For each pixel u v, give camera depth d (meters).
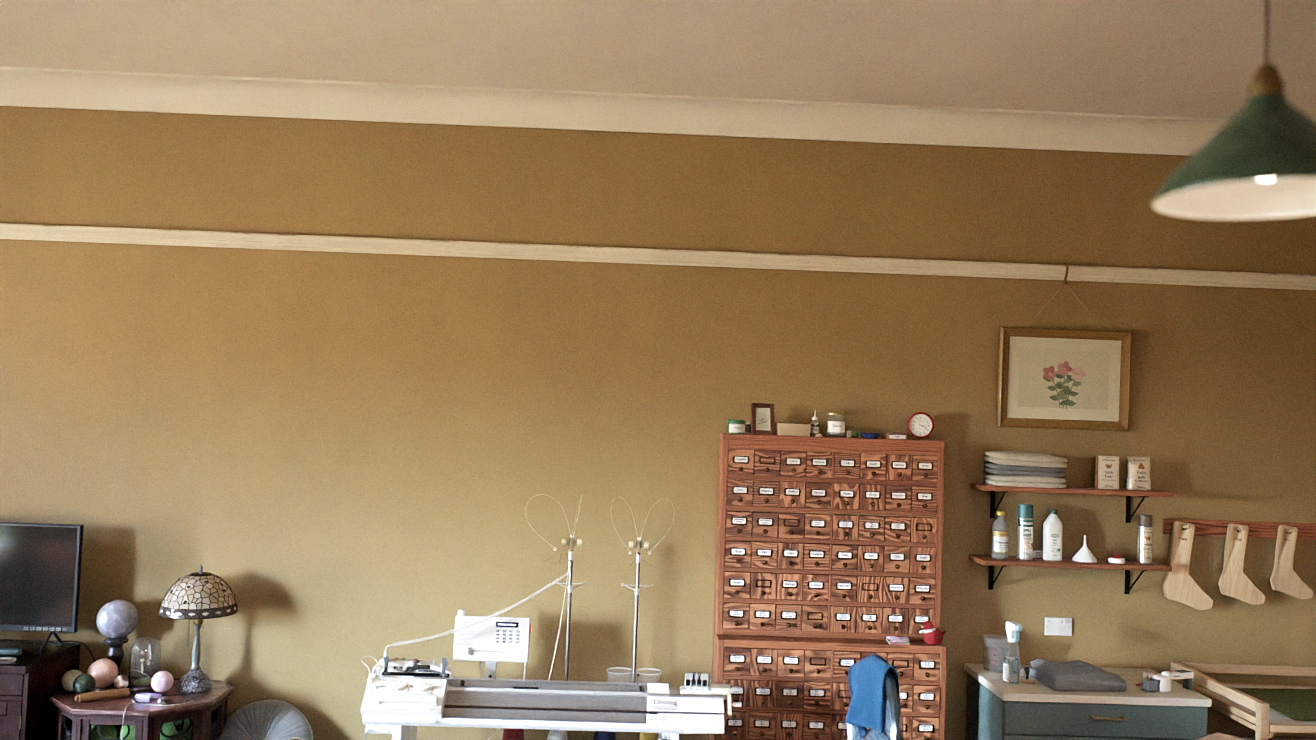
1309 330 4.735
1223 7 3.415
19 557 4.361
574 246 4.636
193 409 4.593
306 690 4.549
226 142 4.650
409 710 3.912
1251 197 1.890
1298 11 3.425
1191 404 4.705
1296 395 4.719
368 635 4.567
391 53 4.153
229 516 4.575
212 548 4.567
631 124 4.686
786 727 4.316
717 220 4.690
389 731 3.966
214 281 4.621
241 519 4.576
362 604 4.572
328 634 4.562
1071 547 4.662
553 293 4.656
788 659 4.332
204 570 4.562
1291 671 4.607
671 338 4.660
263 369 4.608
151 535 4.563
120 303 4.606
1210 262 4.738
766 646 4.334
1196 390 4.709
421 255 4.649
